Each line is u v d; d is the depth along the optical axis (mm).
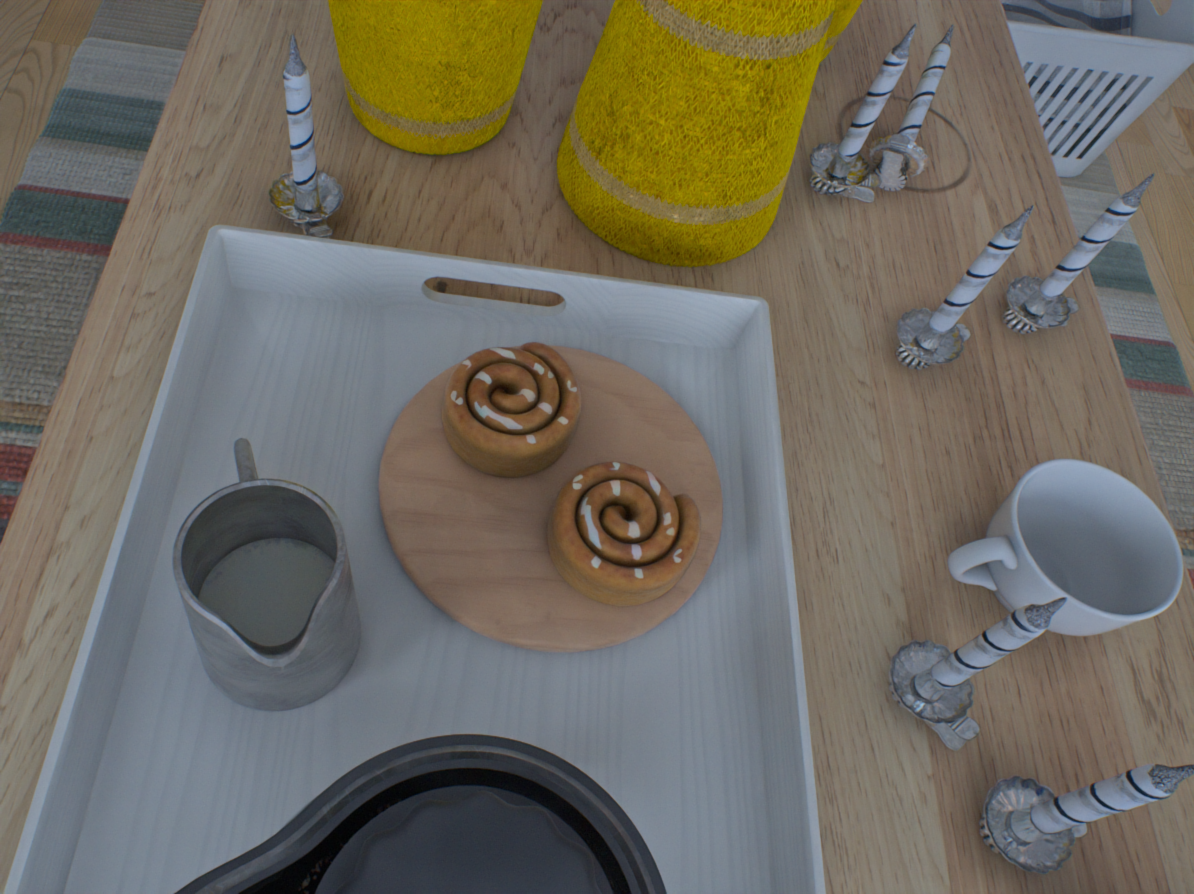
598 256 605
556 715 445
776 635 451
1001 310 637
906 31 785
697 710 457
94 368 507
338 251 513
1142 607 480
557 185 631
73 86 1249
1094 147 1424
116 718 413
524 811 193
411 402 506
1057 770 478
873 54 762
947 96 749
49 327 1060
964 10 815
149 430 438
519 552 471
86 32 1312
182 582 354
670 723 451
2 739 409
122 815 395
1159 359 1314
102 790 399
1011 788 454
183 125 605
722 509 504
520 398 477
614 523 450
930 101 673
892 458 560
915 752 471
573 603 462
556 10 726
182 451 477
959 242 665
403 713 434
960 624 511
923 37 785
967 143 723
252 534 415
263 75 640
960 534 541
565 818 236
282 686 400
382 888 181
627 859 211
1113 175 1514
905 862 443
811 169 679
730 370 565
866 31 776
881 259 644
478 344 546
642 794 433
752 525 504
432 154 622
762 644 468
